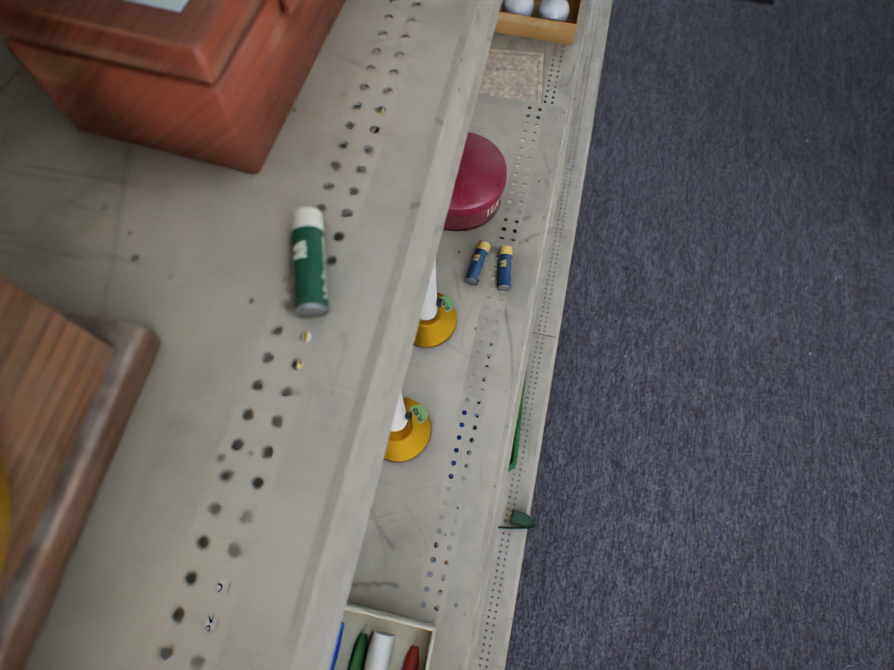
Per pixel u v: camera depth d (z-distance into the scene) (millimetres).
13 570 196
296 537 220
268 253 265
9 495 180
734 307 1606
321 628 231
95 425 218
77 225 270
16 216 272
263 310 255
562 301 1431
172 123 260
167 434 235
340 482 228
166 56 219
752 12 2019
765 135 1823
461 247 643
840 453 1460
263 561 217
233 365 245
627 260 1658
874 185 1757
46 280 260
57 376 199
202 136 262
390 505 543
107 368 225
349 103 297
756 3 2035
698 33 1981
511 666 1285
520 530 1233
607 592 1341
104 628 209
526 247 644
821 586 1347
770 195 1741
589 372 1535
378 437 263
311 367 245
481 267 622
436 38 314
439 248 643
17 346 179
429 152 286
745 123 1840
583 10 1127
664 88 1891
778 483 1432
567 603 1332
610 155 1792
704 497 1419
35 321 184
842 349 1562
